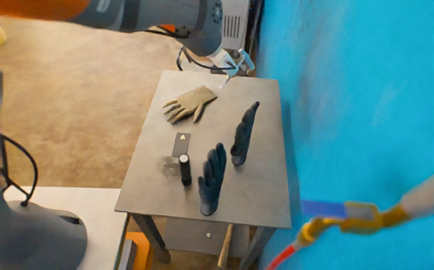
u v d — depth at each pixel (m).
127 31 0.464
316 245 0.601
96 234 0.760
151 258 1.172
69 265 0.679
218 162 0.555
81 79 2.216
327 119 0.605
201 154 0.814
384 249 0.363
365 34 0.467
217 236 1.214
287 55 1.103
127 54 2.462
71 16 0.352
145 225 0.843
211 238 1.204
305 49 0.840
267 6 1.964
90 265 0.709
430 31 0.317
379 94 0.407
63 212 0.741
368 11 0.465
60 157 1.722
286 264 0.830
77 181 1.618
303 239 0.362
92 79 2.221
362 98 0.457
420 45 0.331
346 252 0.464
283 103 1.097
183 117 0.909
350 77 0.509
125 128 1.897
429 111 0.306
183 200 0.716
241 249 1.181
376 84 0.418
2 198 0.475
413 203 0.251
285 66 1.124
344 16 0.564
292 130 0.911
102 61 2.382
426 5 0.329
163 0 0.454
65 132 1.854
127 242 1.102
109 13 0.401
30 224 0.550
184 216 0.688
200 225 1.243
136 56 2.448
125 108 2.022
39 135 1.829
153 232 0.925
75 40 2.575
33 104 2.013
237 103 0.962
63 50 2.464
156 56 2.459
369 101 0.433
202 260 1.360
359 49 0.484
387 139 0.377
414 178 0.319
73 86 2.157
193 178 0.760
